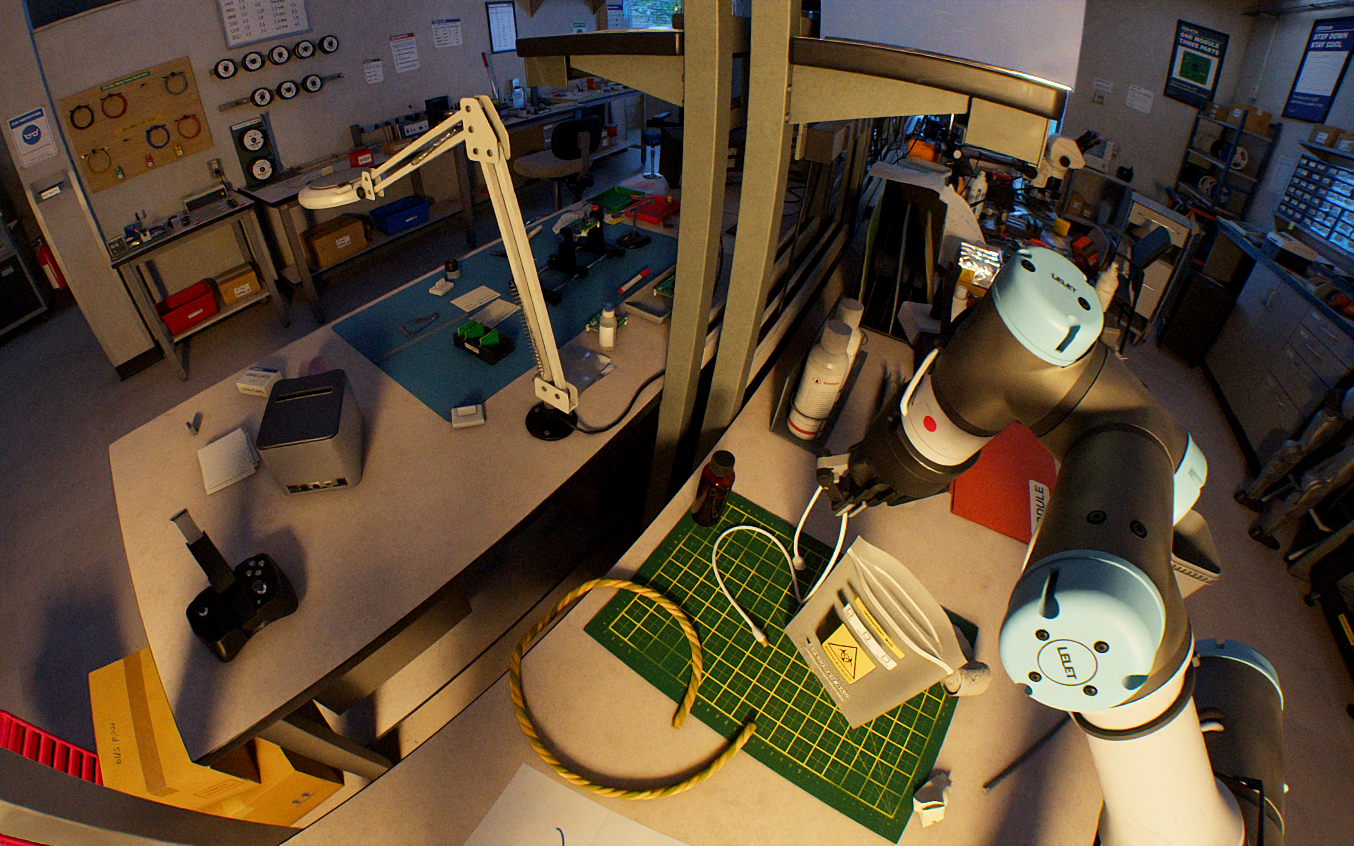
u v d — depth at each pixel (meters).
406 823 0.342
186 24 2.172
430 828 0.337
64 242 2.083
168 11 2.069
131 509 0.722
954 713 0.301
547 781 0.371
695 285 0.689
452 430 0.830
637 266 1.239
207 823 0.341
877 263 1.122
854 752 0.316
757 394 0.798
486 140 0.595
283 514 0.705
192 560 0.634
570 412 0.819
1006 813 0.180
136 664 0.732
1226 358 0.858
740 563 0.545
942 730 0.292
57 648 1.133
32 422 2.282
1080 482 0.103
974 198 1.247
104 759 0.546
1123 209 2.224
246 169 2.638
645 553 0.588
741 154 1.614
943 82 0.319
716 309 0.877
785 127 0.489
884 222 1.191
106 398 2.416
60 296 2.210
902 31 0.341
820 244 1.059
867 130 0.991
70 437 2.136
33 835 0.154
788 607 0.480
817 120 0.462
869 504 0.331
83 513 1.681
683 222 0.655
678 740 0.385
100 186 2.181
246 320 2.978
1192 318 1.106
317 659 0.506
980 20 0.271
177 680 0.469
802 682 0.400
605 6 4.246
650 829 0.312
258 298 2.745
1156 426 0.090
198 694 0.456
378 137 3.336
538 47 0.678
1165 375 1.218
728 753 0.354
